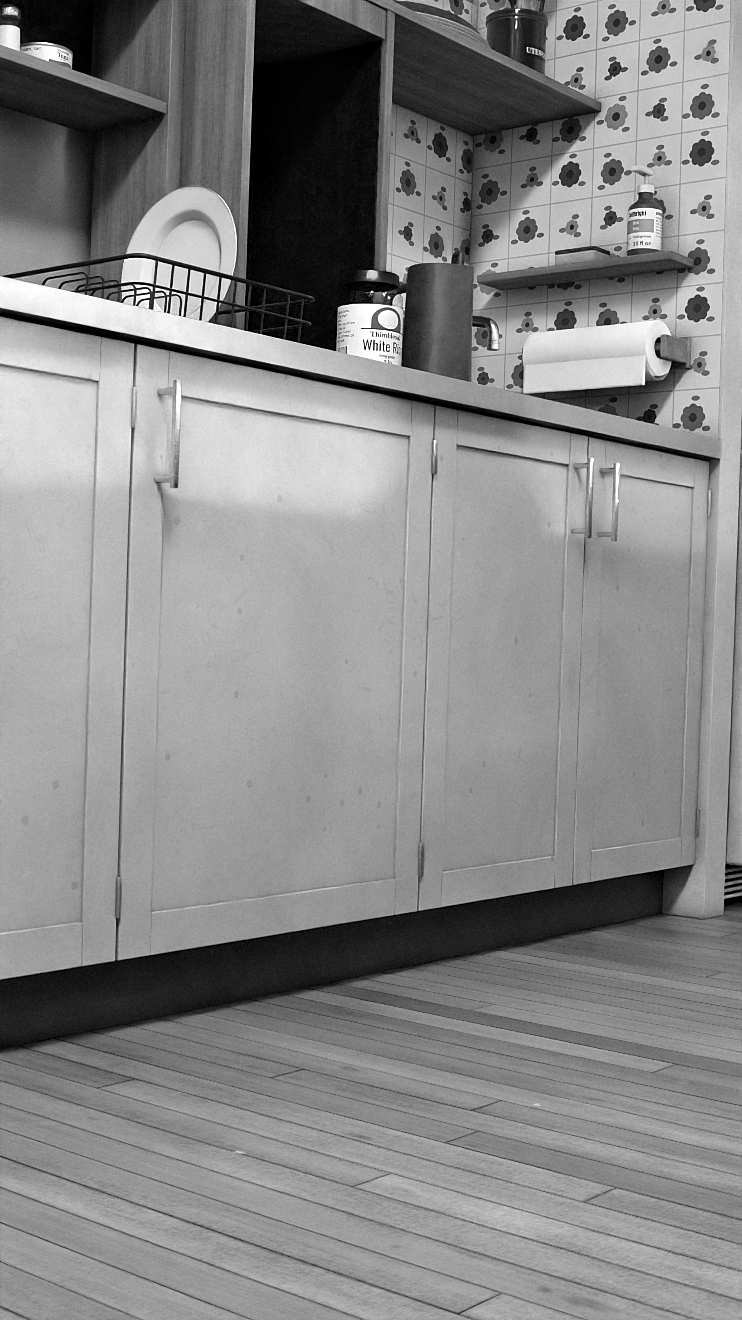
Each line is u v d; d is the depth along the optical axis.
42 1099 1.868
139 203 2.735
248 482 2.292
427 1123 1.828
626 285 3.377
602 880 3.140
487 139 3.594
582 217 3.443
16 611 1.999
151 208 2.572
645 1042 2.234
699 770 3.266
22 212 2.723
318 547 2.406
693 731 3.244
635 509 3.062
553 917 3.018
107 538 2.097
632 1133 1.815
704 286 3.267
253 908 2.322
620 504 3.022
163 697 2.186
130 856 2.145
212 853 2.265
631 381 3.225
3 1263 1.379
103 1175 1.615
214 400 2.231
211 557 2.244
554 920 3.021
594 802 2.990
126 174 2.756
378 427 2.490
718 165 3.249
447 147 3.551
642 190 3.285
